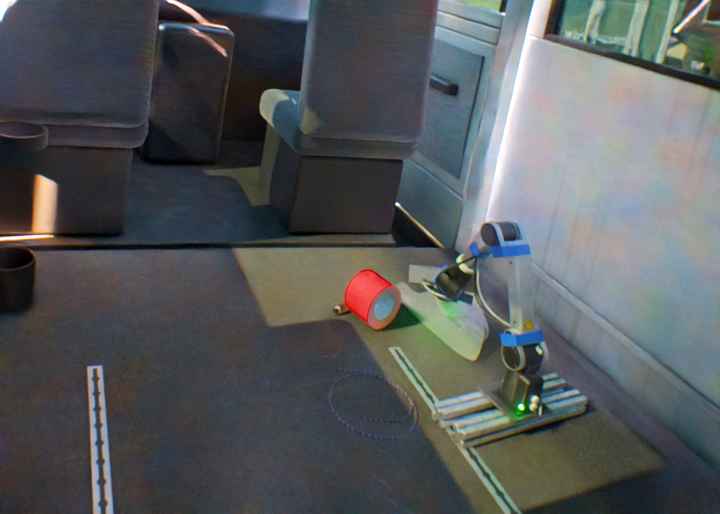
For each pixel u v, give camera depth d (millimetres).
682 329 1793
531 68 2420
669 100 1883
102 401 1546
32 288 1879
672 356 1814
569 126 2225
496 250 1723
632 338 1936
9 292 1812
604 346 2026
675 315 1815
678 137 1847
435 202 2801
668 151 1873
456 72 2709
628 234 1976
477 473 1514
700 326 1746
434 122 2832
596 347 2054
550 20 2348
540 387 1668
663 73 1907
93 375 1624
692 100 1817
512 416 1647
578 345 2121
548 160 2304
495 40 2511
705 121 1777
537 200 2339
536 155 2360
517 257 1694
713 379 1706
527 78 2435
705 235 1752
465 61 2657
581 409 1772
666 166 1875
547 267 2271
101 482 1332
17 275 1812
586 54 2183
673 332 1817
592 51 2157
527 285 1698
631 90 2005
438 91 2822
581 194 2155
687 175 1813
